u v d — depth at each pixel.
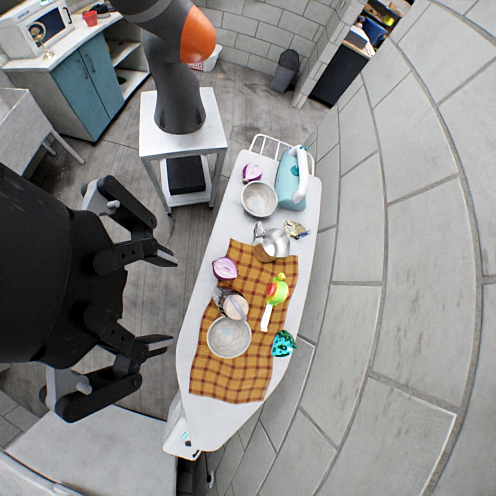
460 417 0.095
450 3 0.171
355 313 0.433
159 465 0.578
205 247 1.451
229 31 1.768
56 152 1.441
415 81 0.365
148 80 1.863
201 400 0.444
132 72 1.736
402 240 0.364
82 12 0.896
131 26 1.232
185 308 1.300
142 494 0.366
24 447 0.297
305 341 0.590
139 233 0.139
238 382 0.477
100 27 0.846
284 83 2.000
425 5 0.259
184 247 1.424
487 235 0.169
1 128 0.589
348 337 0.419
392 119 0.467
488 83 0.150
